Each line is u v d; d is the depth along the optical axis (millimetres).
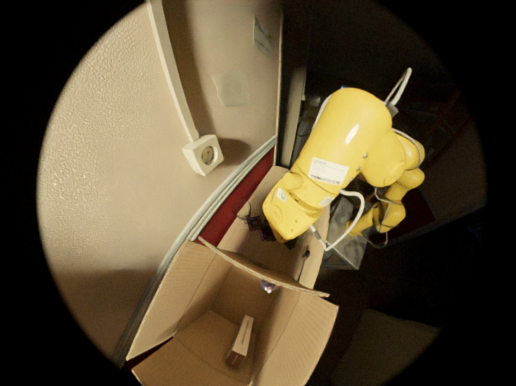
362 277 640
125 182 63
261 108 298
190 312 99
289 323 84
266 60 164
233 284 258
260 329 143
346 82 1122
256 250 342
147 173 94
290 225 142
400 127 421
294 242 171
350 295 551
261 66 170
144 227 102
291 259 316
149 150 85
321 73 1257
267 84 247
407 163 72
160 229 136
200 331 86
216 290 214
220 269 207
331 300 575
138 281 74
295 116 936
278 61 204
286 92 794
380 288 459
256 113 289
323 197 98
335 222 575
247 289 250
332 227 555
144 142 73
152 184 107
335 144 65
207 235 299
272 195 181
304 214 120
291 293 152
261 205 460
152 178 105
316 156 83
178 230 183
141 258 92
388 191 233
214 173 245
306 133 1515
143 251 98
